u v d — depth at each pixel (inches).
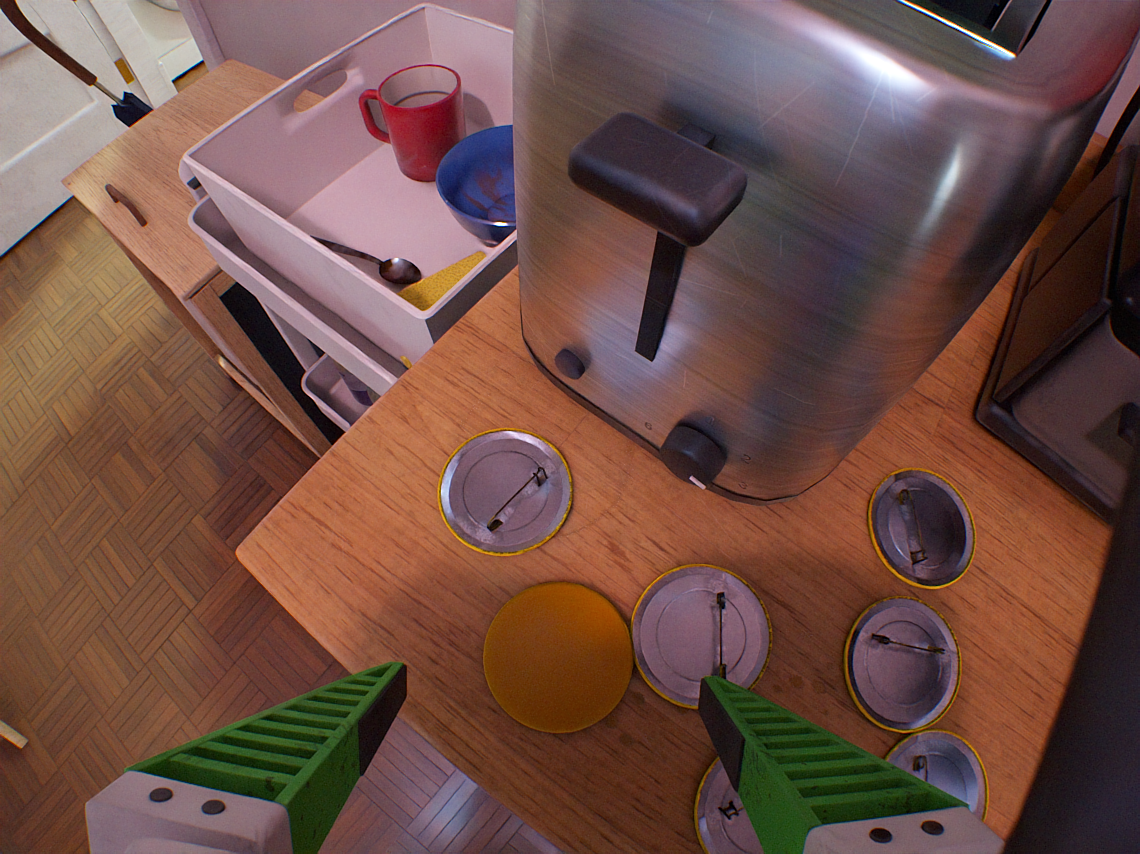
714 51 4.28
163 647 41.82
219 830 3.37
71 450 48.92
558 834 7.88
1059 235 10.37
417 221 22.26
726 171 4.39
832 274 5.10
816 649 8.99
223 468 48.32
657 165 4.40
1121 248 7.15
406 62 22.46
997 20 3.96
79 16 52.25
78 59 54.69
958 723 8.38
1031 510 9.93
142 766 3.93
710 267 5.98
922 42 3.69
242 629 42.72
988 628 9.02
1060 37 3.96
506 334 11.42
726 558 9.63
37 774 36.88
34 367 53.02
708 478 8.45
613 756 8.36
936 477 10.11
